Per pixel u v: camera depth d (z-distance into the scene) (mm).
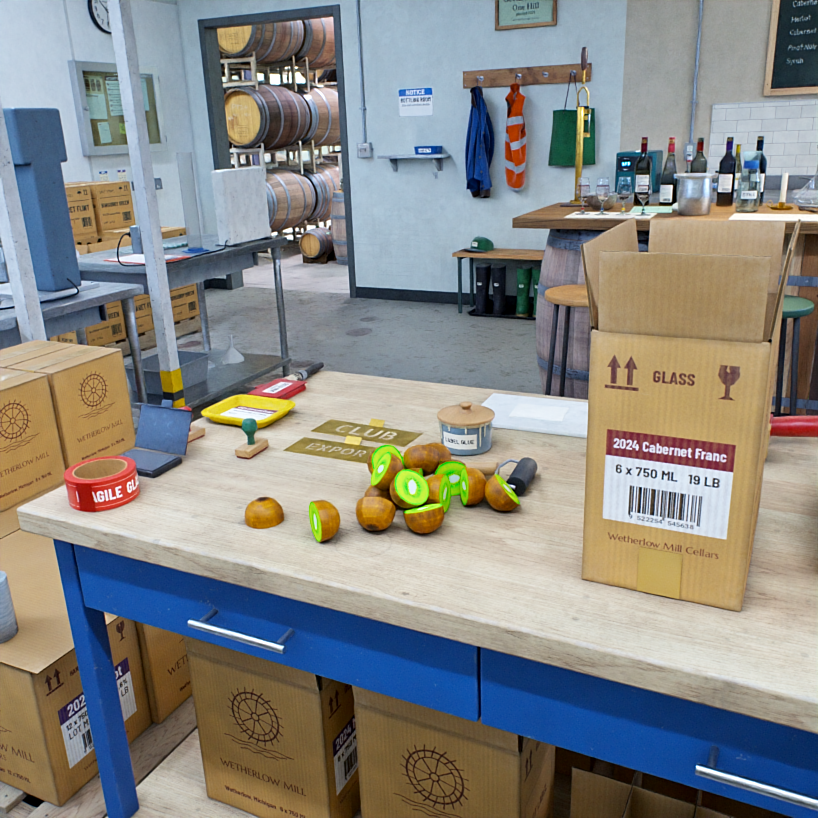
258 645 1062
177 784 1522
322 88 9688
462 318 6144
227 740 1413
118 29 3087
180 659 1885
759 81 5221
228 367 4350
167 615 1192
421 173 6417
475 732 1156
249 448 1394
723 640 868
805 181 5262
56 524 1207
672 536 921
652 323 855
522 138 5883
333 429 1514
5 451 2158
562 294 3227
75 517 1202
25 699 1558
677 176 3385
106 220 5761
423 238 6583
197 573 1105
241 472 1339
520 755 1140
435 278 6647
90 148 6178
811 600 934
